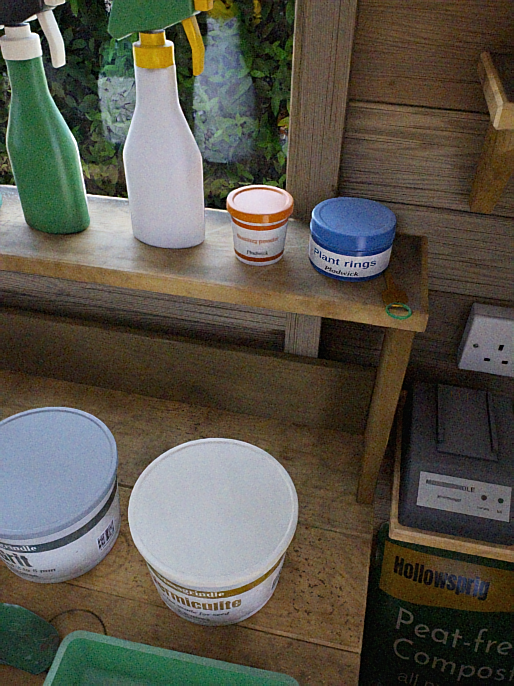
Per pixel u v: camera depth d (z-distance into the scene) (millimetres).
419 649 1040
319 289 540
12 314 830
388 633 1060
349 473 772
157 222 571
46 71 1174
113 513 652
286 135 1135
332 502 737
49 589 641
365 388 763
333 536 699
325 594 643
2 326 849
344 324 781
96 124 1184
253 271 562
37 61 513
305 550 684
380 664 1084
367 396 772
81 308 874
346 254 530
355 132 615
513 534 611
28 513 575
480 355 723
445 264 689
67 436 653
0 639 594
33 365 890
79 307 874
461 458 647
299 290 538
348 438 819
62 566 622
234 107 1125
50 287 799
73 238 605
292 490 600
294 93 582
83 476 611
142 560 671
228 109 1131
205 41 1053
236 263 572
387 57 560
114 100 1191
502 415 698
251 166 1191
